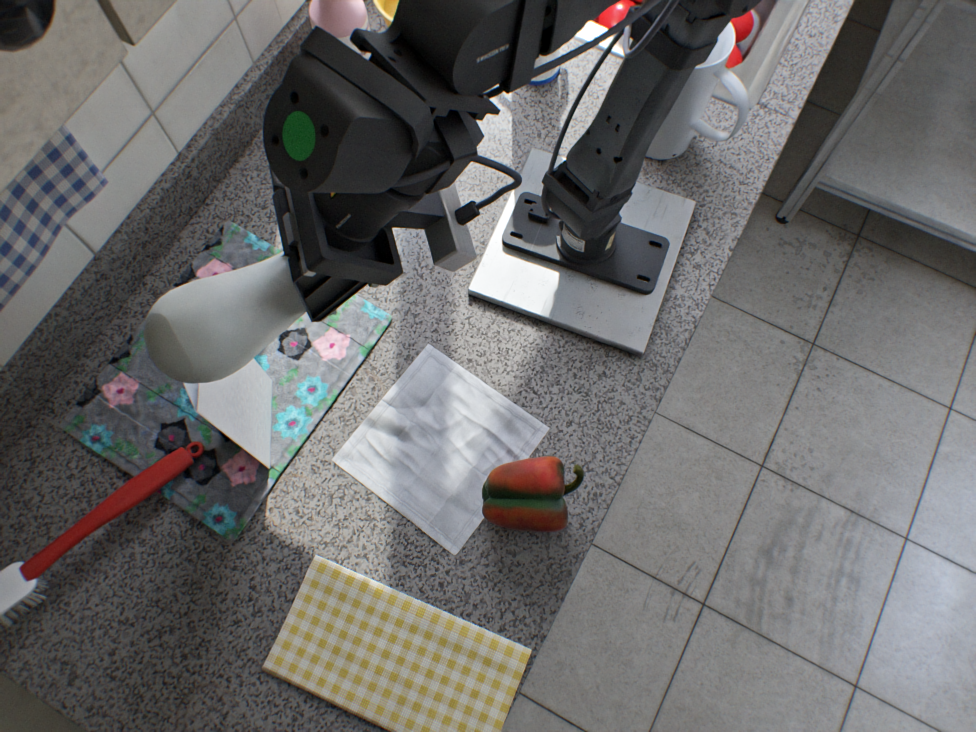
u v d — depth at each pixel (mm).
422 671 721
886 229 1942
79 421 807
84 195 681
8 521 772
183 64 792
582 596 1618
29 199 629
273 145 417
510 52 439
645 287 844
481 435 805
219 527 767
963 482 1707
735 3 544
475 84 440
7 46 227
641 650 1579
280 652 725
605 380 829
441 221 550
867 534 1665
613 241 858
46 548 728
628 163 691
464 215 550
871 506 1687
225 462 791
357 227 505
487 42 417
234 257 878
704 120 953
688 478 1709
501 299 849
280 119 408
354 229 506
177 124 826
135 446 797
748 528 1670
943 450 1733
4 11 219
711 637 1588
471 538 768
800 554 1650
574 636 1589
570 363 836
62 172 645
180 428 804
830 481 1707
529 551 763
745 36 1203
